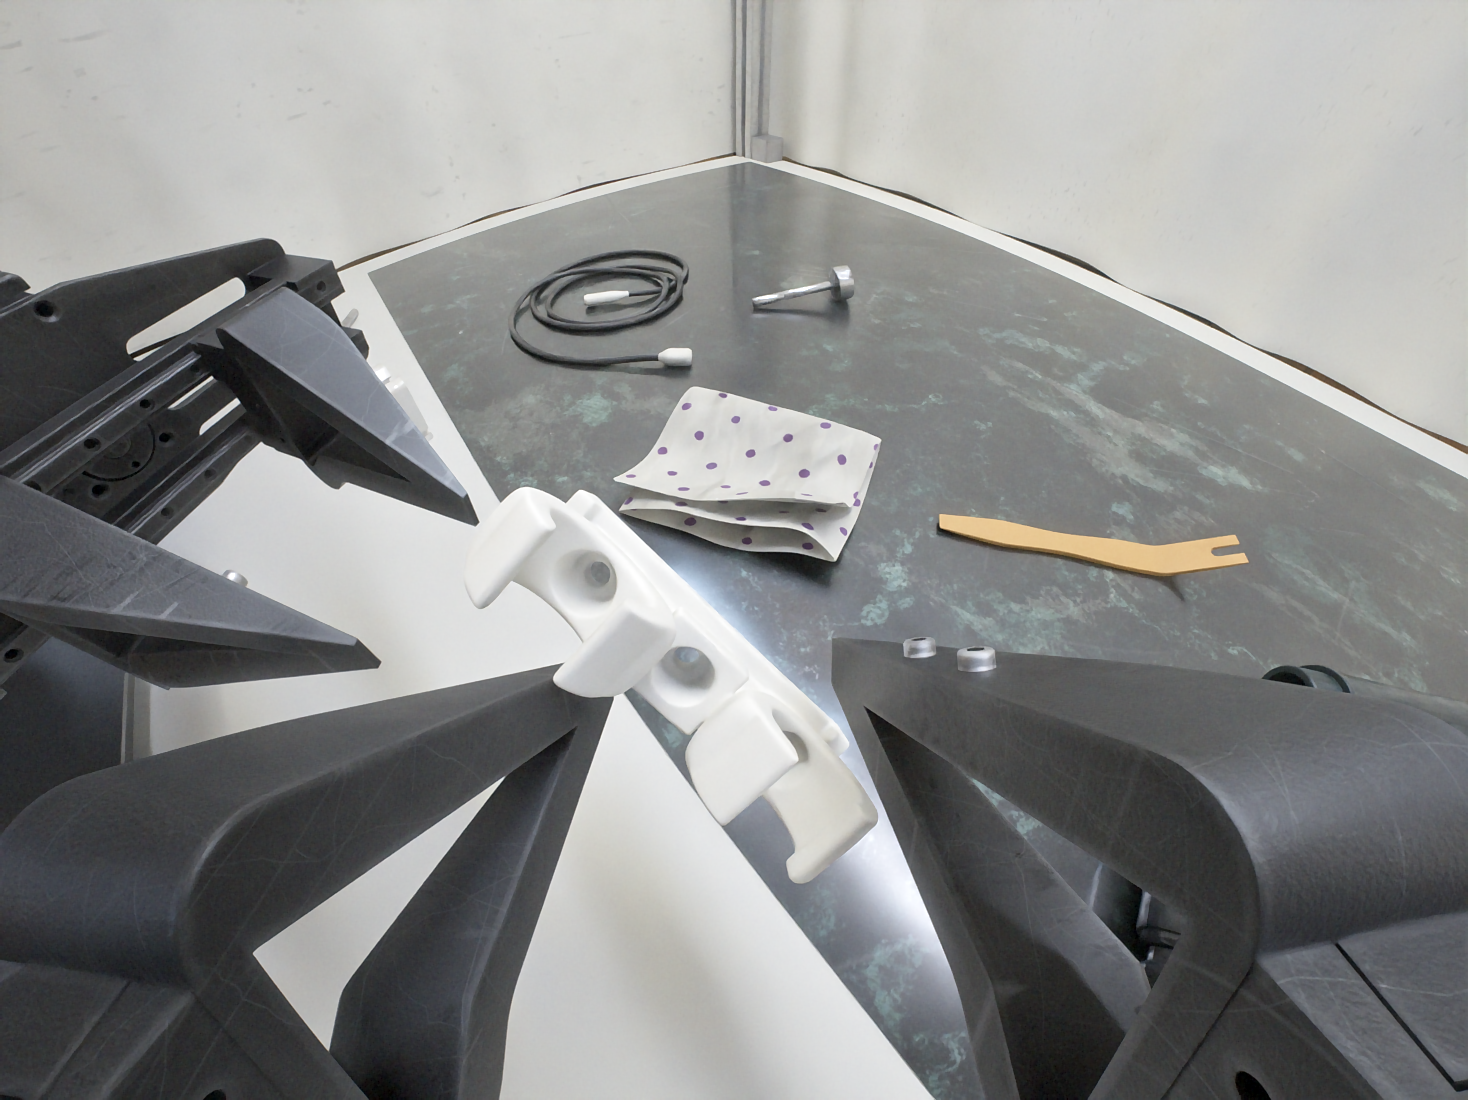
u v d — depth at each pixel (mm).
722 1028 152
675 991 159
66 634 82
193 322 504
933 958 160
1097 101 415
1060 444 318
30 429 90
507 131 578
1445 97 248
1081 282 478
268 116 434
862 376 363
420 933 53
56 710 195
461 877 59
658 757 211
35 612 63
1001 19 428
